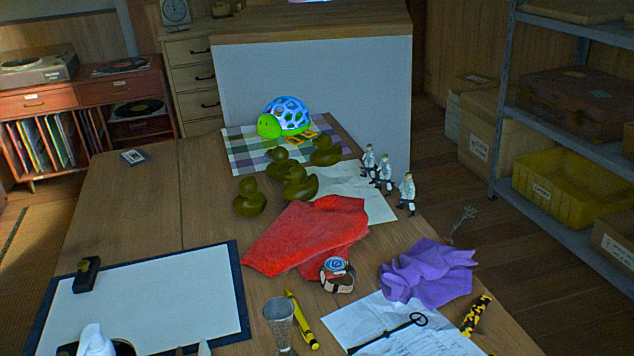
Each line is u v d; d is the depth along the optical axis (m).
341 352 0.697
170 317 0.781
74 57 2.673
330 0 2.266
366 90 1.805
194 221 1.038
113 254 0.954
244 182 1.009
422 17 3.363
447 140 2.914
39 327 0.787
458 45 3.031
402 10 1.901
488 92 2.483
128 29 2.878
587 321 1.602
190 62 2.588
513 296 1.729
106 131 2.650
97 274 0.896
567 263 1.860
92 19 2.798
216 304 0.800
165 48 2.532
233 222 1.022
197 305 0.801
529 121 1.905
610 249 1.691
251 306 0.795
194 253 0.929
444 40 3.185
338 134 1.386
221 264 0.893
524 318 1.635
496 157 2.171
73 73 2.579
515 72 2.544
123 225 1.046
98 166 1.324
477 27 2.795
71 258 0.954
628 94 1.695
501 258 1.917
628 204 1.898
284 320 0.615
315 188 1.055
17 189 2.793
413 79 3.569
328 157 1.184
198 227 1.016
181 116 2.750
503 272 1.844
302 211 0.987
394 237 0.930
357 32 1.702
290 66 1.791
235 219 1.032
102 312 0.805
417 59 3.502
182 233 1.005
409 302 0.773
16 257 2.183
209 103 2.720
